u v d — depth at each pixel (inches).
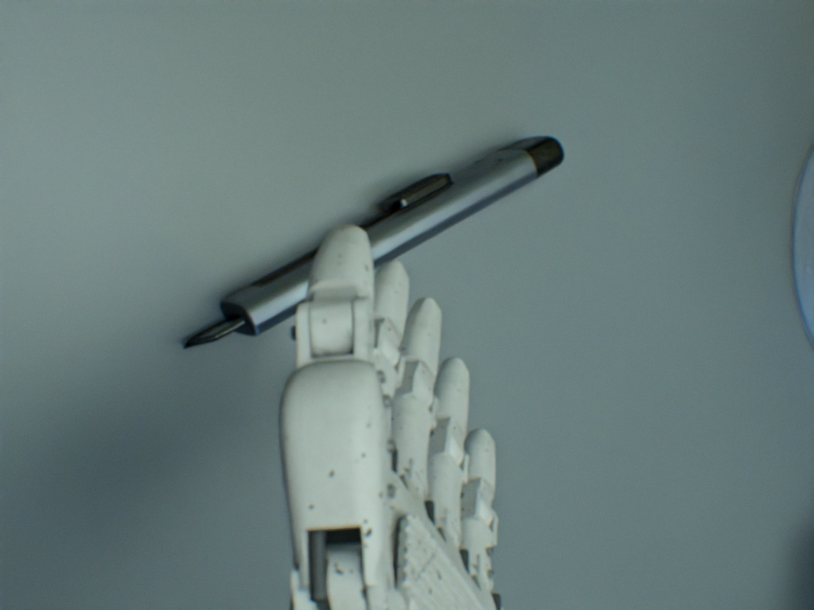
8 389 15.82
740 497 22.17
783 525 22.80
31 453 16.02
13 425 15.88
